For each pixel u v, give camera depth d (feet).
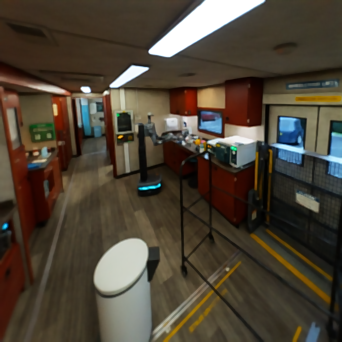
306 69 4.974
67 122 14.392
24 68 4.412
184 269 5.038
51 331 3.868
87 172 12.390
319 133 5.519
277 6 1.560
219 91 9.551
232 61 3.823
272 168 6.534
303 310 4.207
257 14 1.704
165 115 13.277
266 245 6.066
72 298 4.509
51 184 8.211
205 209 8.101
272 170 6.550
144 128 9.024
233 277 5.001
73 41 2.432
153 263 3.589
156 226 7.044
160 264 5.417
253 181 7.301
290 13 1.690
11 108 5.922
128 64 4.039
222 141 7.293
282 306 4.292
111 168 13.075
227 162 6.857
